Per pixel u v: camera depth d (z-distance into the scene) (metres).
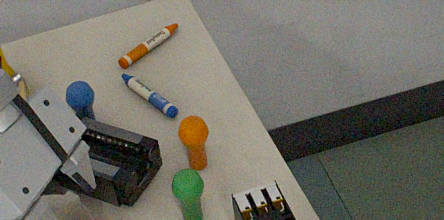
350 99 1.539
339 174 1.561
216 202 0.891
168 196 0.903
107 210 0.897
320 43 1.423
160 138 0.967
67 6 1.221
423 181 1.532
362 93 1.538
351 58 1.469
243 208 0.774
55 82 1.055
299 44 1.410
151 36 1.083
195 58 1.065
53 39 1.119
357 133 1.602
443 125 1.628
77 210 0.828
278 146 1.558
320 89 1.497
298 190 0.893
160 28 1.115
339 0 1.372
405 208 1.491
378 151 1.594
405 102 1.585
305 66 1.448
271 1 1.330
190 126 0.881
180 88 1.026
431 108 1.620
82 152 0.800
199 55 1.068
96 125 0.924
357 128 1.593
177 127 0.978
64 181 0.915
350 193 1.526
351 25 1.417
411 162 1.567
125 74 1.038
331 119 1.553
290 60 1.428
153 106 1.007
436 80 1.576
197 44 1.084
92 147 0.937
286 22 1.369
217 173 0.921
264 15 1.345
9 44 1.119
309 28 1.393
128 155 0.919
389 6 1.415
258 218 0.763
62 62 1.082
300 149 1.583
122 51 1.088
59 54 1.095
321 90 1.500
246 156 0.935
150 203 0.898
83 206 0.831
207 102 1.004
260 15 1.342
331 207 1.507
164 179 0.921
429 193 1.510
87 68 1.069
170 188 0.911
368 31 1.438
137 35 1.109
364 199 1.513
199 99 1.009
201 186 0.834
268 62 1.416
